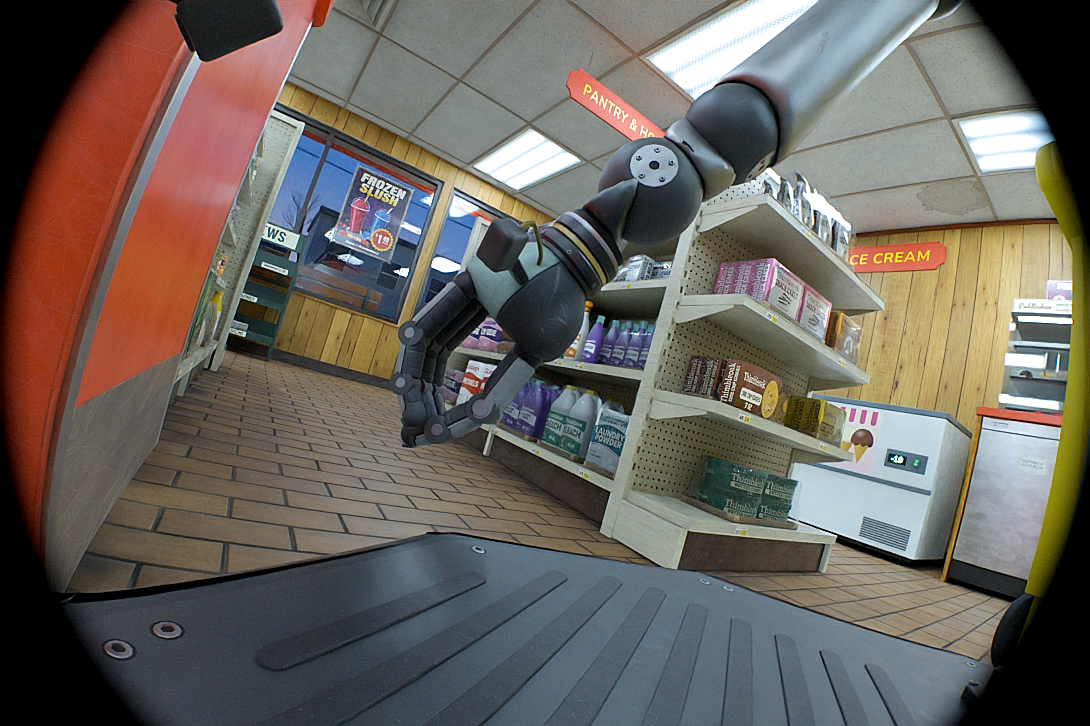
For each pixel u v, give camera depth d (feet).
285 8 1.514
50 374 0.691
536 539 3.826
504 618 0.548
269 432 4.641
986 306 9.246
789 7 6.411
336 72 11.684
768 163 1.131
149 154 0.799
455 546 0.753
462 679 0.411
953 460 8.100
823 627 0.819
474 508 4.212
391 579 0.571
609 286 6.258
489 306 1.037
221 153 1.512
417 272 15.174
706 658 0.587
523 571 0.731
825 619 0.871
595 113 8.844
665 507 4.197
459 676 0.415
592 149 12.270
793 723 0.455
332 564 0.564
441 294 1.051
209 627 0.360
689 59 8.165
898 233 11.257
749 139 1.042
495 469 6.465
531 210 17.198
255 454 3.747
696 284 4.962
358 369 14.442
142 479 2.468
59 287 0.691
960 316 9.660
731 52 7.686
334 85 12.364
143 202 0.884
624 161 1.053
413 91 11.772
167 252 1.255
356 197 14.202
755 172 1.129
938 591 5.926
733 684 0.521
